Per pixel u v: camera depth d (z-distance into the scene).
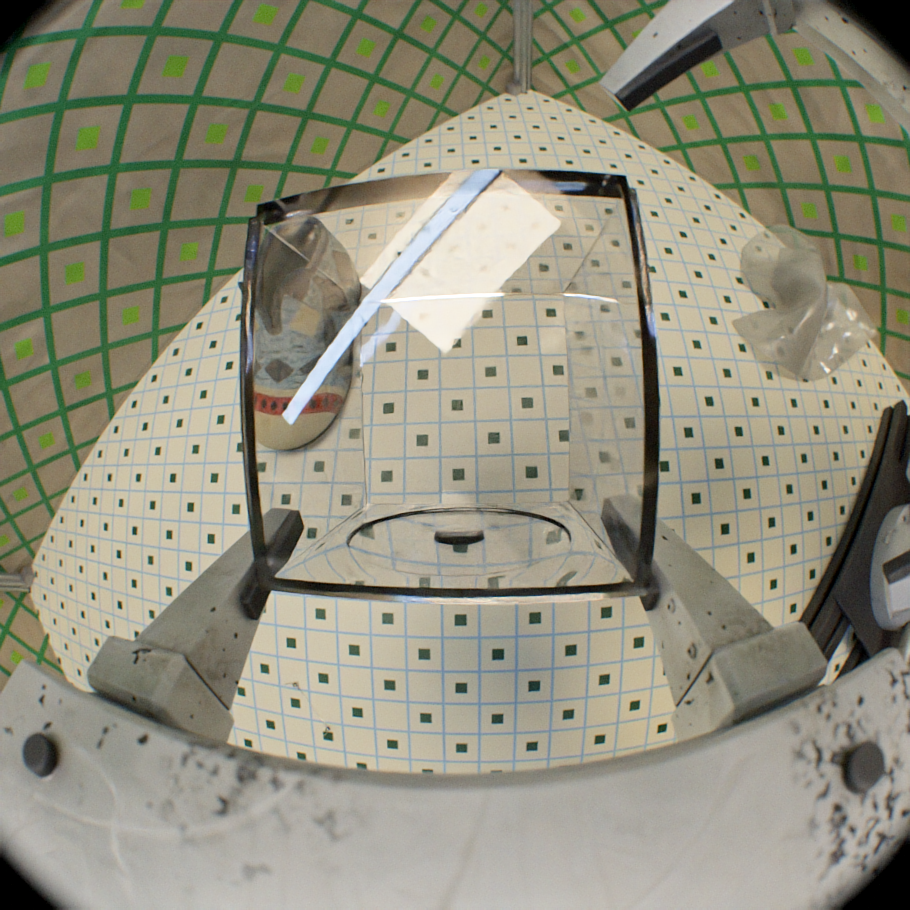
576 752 0.259
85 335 0.277
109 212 0.218
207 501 0.335
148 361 0.371
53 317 0.232
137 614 0.316
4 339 0.191
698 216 0.362
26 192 0.133
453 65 0.347
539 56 0.370
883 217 0.187
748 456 0.300
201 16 0.131
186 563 0.324
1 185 0.106
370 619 0.301
